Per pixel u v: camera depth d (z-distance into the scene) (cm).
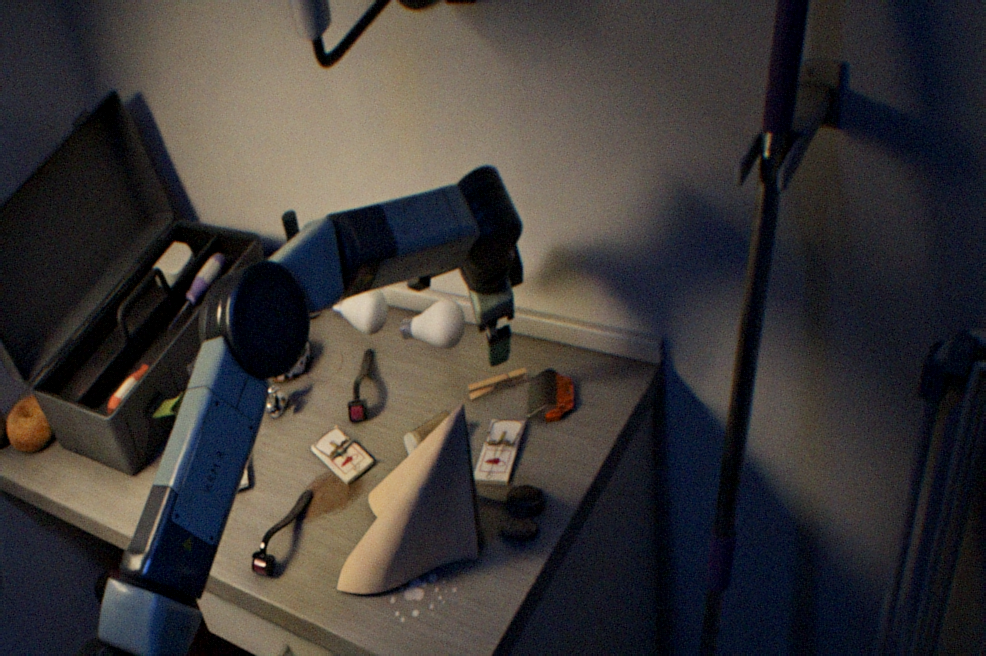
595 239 138.6
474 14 130.2
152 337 174.4
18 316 174.1
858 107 108.2
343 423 157.3
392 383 158.7
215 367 108.2
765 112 104.4
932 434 124.6
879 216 113.4
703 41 114.3
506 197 120.9
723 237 126.6
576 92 127.6
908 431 126.3
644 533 158.0
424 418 151.9
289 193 171.3
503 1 126.6
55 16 178.0
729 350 135.6
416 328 159.5
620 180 131.0
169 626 107.3
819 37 106.6
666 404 147.5
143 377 162.0
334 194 164.8
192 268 177.3
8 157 177.9
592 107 127.4
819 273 121.6
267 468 157.3
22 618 205.9
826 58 107.4
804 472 139.4
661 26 116.2
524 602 128.0
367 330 164.7
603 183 132.8
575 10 121.5
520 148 137.6
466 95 138.0
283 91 158.6
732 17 110.9
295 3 117.3
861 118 108.7
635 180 129.6
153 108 180.4
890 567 131.0
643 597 165.1
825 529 142.8
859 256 117.4
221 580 147.4
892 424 127.1
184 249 180.9
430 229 116.9
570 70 126.4
